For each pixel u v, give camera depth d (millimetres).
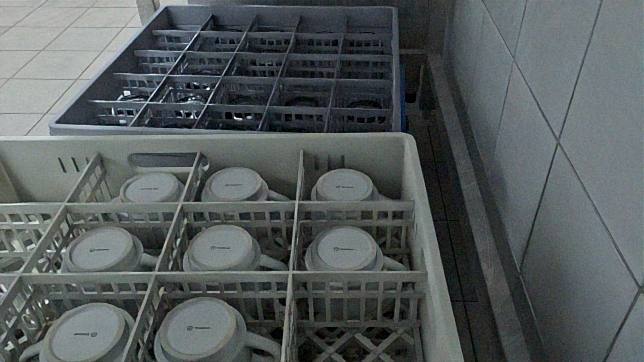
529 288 643
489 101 837
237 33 1049
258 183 590
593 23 484
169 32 1064
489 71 840
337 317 510
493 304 636
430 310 465
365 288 493
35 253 495
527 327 650
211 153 622
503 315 623
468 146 982
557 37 565
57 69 1625
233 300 506
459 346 381
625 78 425
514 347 589
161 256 484
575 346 514
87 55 1702
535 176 625
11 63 1666
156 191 588
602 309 460
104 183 641
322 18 1112
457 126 952
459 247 977
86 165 637
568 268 530
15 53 1725
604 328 456
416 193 522
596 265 471
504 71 758
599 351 465
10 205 549
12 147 623
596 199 471
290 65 1002
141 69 1025
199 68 998
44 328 510
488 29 851
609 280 448
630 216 415
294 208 543
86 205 547
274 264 521
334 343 496
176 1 2085
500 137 773
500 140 772
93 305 460
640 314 401
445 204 1074
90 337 437
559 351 552
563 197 543
